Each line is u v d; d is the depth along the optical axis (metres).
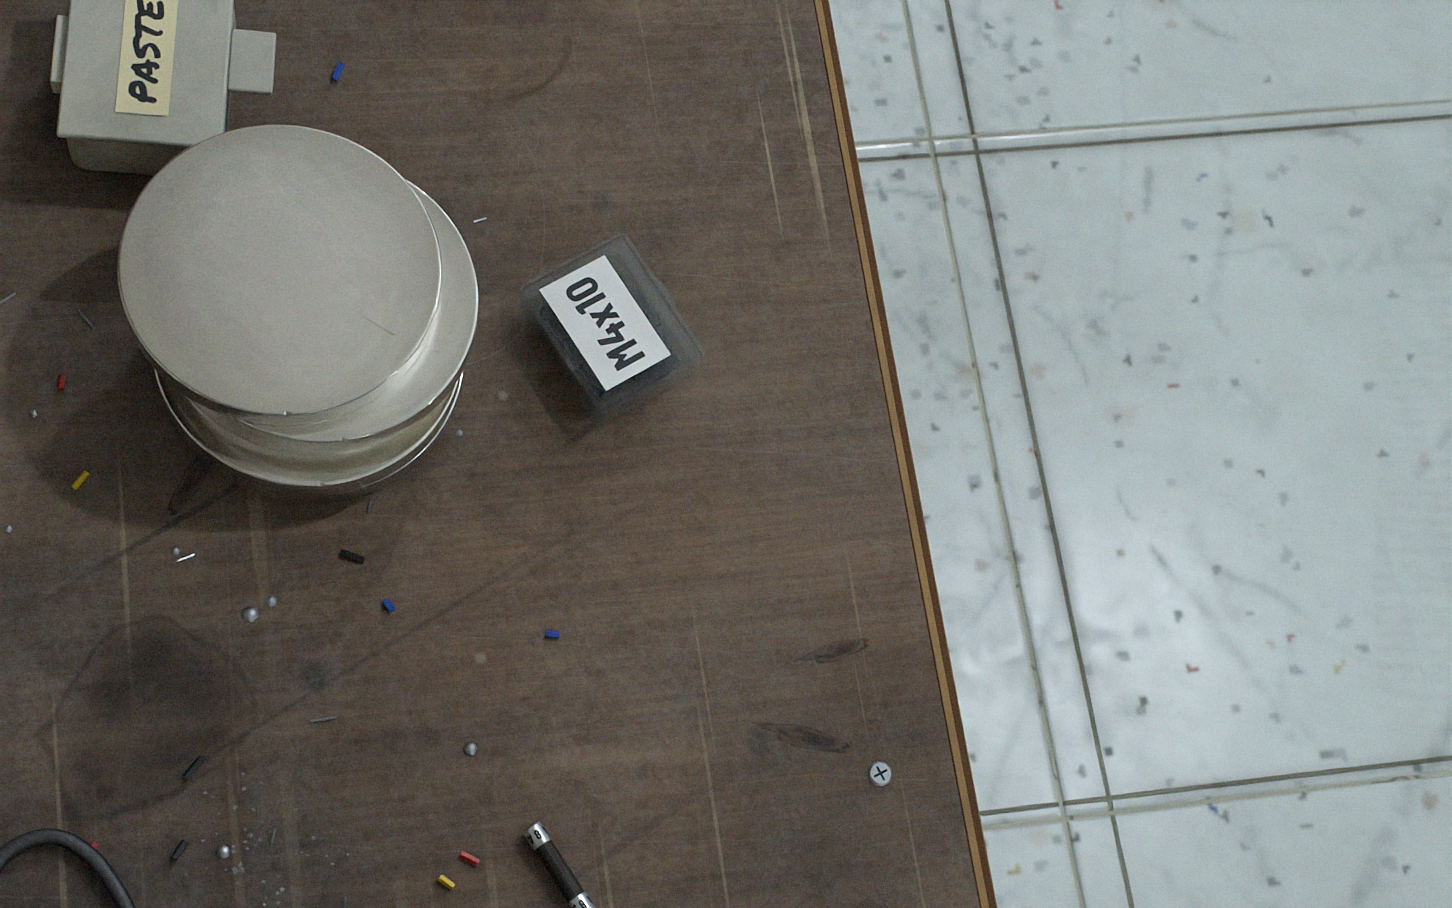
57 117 0.779
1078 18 1.786
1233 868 1.581
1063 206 1.730
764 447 0.779
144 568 0.733
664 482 0.770
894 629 0.765
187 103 0.757
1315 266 1.746
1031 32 1.776
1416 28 1.830
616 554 0.759
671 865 0.728
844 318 0.800
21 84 0.781
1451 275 1.761
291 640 0.733
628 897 0.723
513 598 0.749
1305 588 1.658
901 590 0.770
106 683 0.720
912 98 1.741
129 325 0.711
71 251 0.764
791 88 0.826
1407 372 1.728
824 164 0.818
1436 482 1.701
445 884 0.714
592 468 0.767
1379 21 1.827
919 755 0.752
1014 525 1.639
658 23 0.827
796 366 0.791
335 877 0.711
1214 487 1.673
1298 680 1.634
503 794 0.727
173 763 0.715
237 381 0.706
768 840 0.735
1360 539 1.677
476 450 0.763
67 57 0.756
